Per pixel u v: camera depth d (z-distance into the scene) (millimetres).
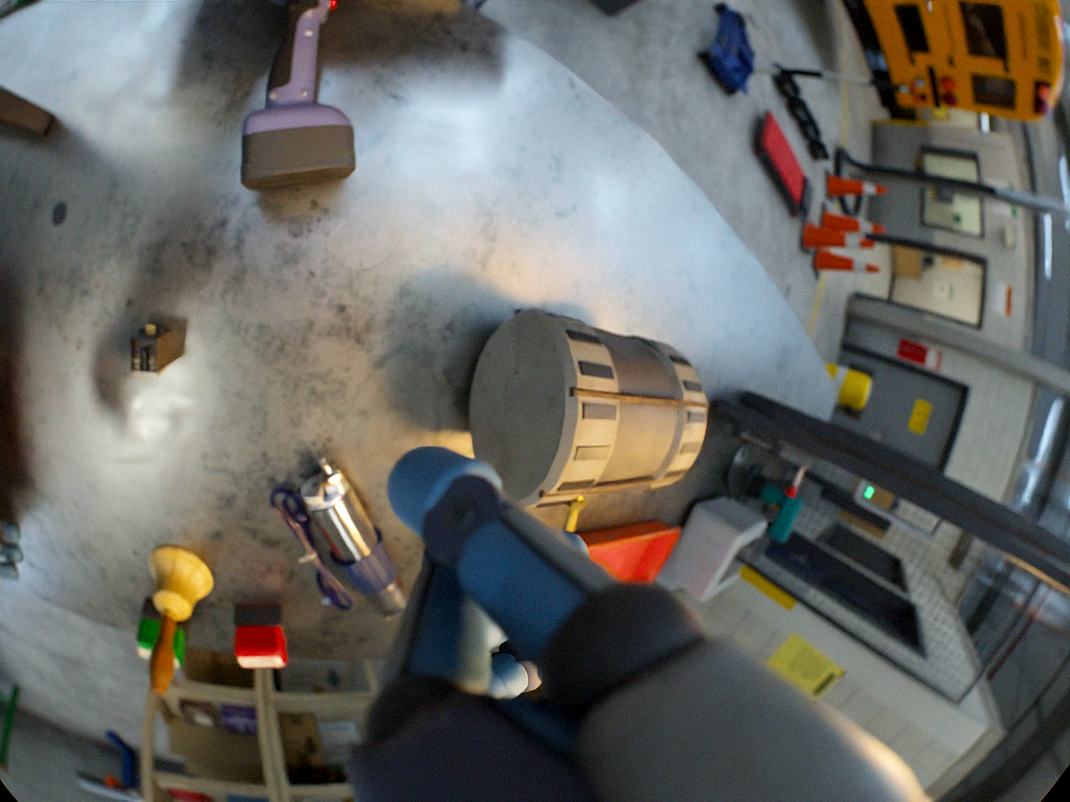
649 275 445
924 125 2684
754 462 846
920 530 340
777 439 528
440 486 54
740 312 586
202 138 172
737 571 685
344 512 287
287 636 335
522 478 265
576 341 252
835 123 2627
